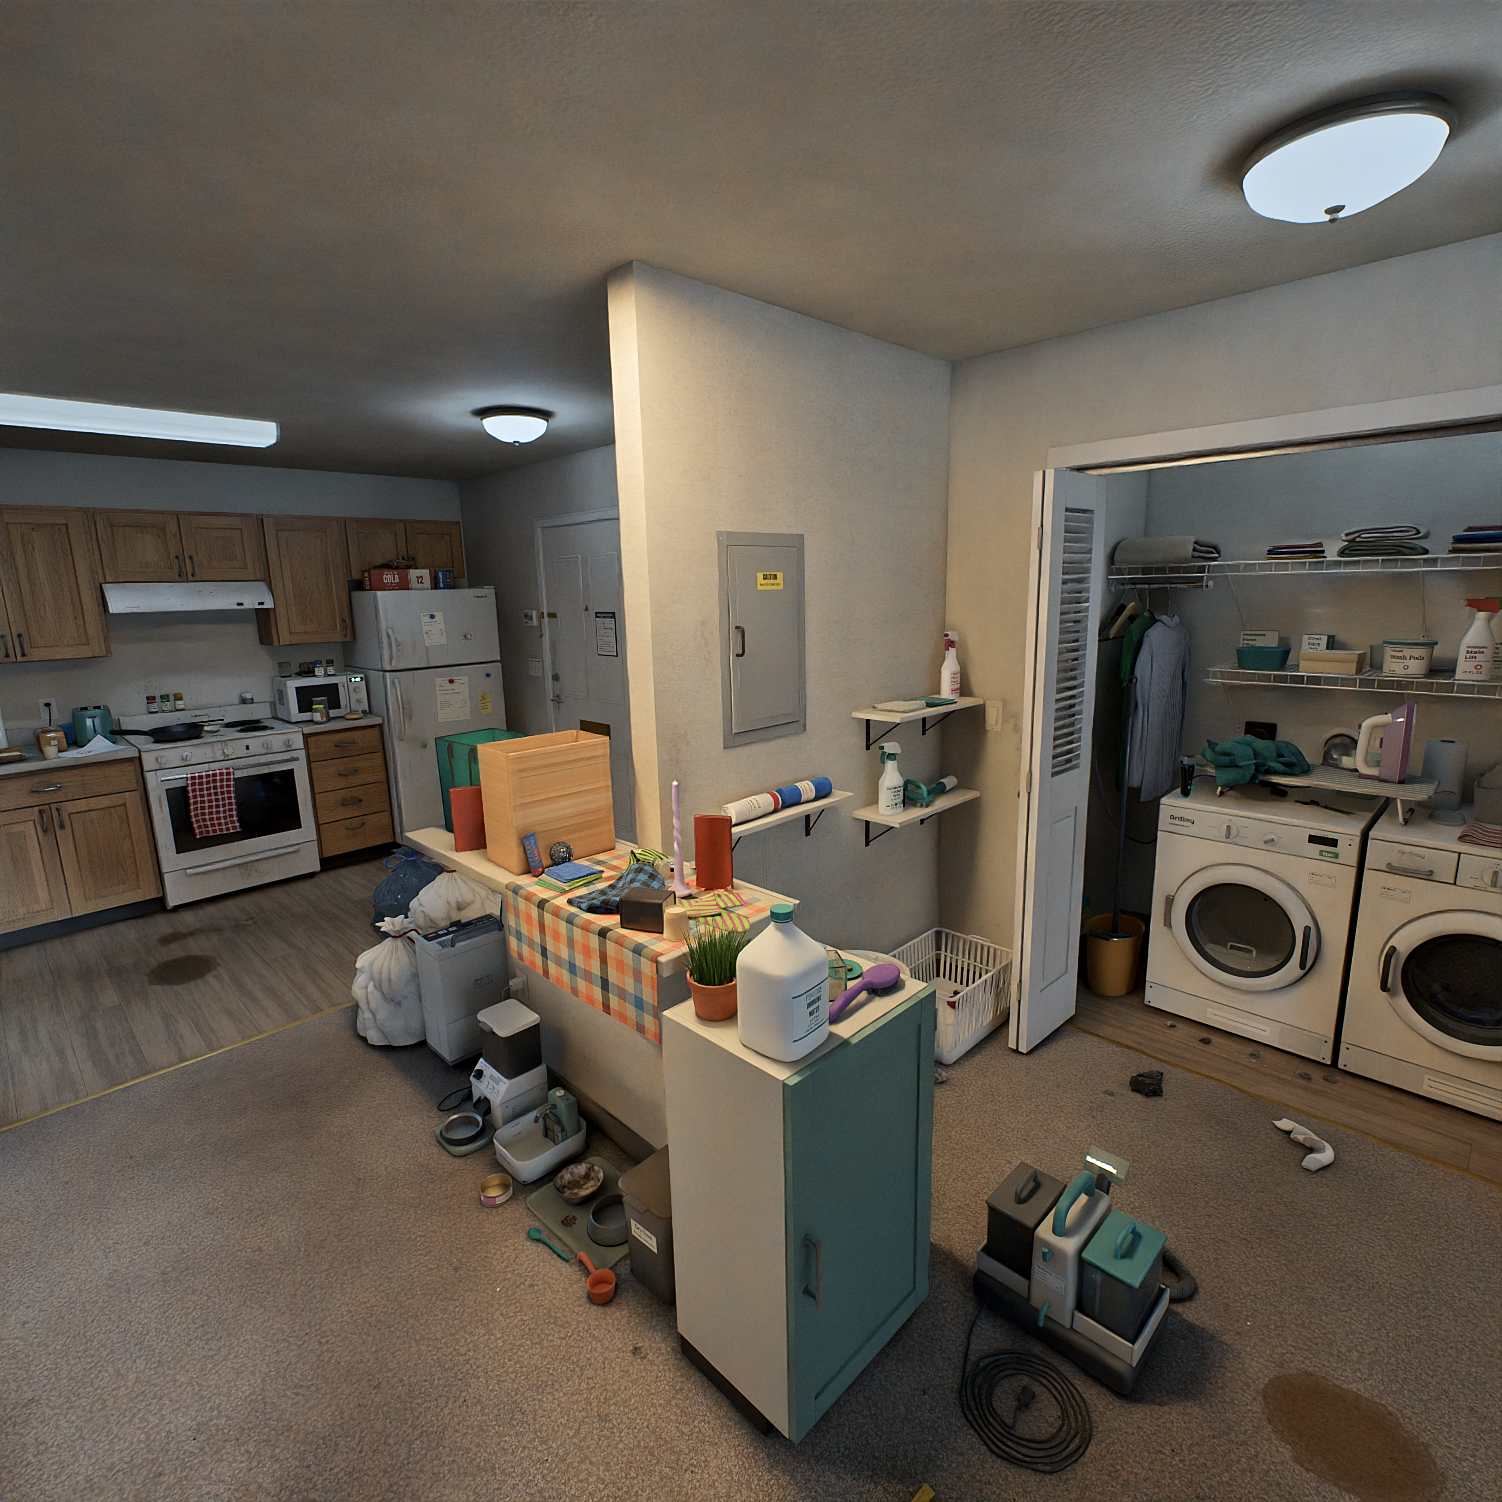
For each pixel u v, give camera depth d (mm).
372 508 5344
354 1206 2214
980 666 3045
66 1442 1610
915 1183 1738
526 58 1193
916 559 2931
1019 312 2394
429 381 3007
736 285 2121
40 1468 1562
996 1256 1908
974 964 3165
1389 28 1173
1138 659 3090
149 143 1389
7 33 1111
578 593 4880
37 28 1103
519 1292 1930
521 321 2362
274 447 4256
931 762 3177
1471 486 2765
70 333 2362
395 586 4988
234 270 1939
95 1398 1698
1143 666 3091
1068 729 2719
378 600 4731
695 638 2227
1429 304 2008
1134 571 3503
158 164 1457
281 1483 1526
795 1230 1432
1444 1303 1838
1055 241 1893
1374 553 2706
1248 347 2289
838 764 2755
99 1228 2158
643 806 2264
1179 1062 2772
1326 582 3097
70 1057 2973
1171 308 2392
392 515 5440
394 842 5445
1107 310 2396
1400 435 2126
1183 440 2427
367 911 4273
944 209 1715
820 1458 1547
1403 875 2483
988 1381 1683
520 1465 1548
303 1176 2334
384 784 5040
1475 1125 2421
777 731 2508
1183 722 3437
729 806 2291
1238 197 1693
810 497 2488
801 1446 1569
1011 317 2438
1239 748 2834
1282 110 1376
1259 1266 1949
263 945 3888
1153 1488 1481
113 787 4062
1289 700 3245
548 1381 1711
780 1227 1449
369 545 5045
